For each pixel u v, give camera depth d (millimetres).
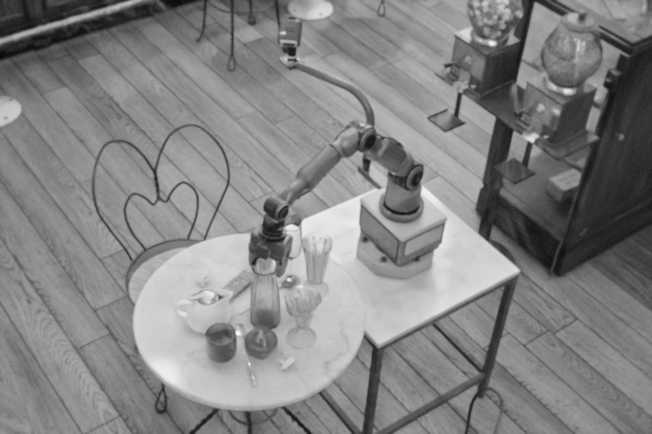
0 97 4234
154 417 2971
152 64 4535
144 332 2276
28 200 3740
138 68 4504
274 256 2142
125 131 4115
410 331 2486
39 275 3426
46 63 4505
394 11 5028
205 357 2224
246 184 3871
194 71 4503
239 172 3929
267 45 4711
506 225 3670
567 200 3602
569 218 3326
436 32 4876
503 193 3628
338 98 4377
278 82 4459
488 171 3629
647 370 3198
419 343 3250
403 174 2412
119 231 3623
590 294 3464
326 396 2897
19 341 3186
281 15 4947
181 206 3749
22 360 3124
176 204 3757
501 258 2688
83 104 4258
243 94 4371
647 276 3549
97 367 3114
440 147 4118
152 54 4604
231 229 3657
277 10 4509
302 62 2631
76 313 3292
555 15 5064
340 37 4799
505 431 2983
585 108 2835
